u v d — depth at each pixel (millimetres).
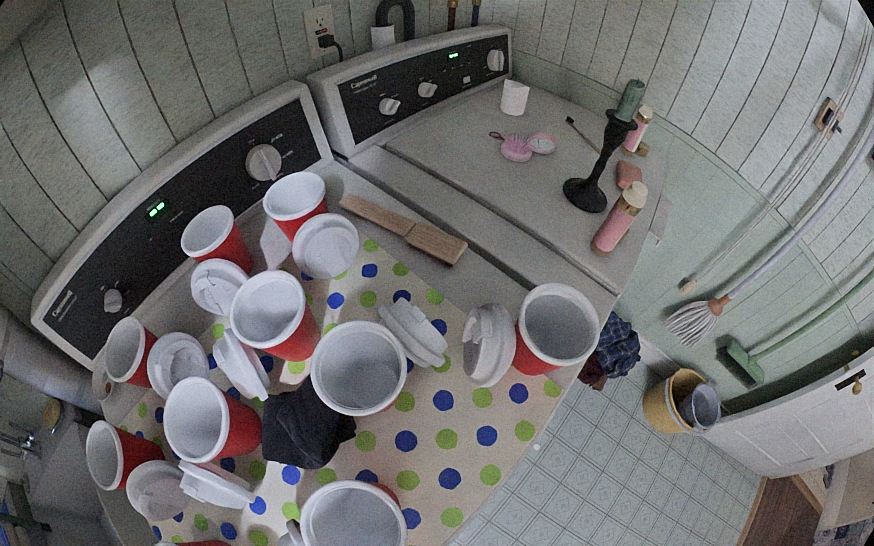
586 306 303
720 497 820
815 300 428
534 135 605
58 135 182
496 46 721
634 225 492
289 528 203
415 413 339
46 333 216
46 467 193
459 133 617
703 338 926
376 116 580
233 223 368
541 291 313
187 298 409
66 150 209
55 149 188
